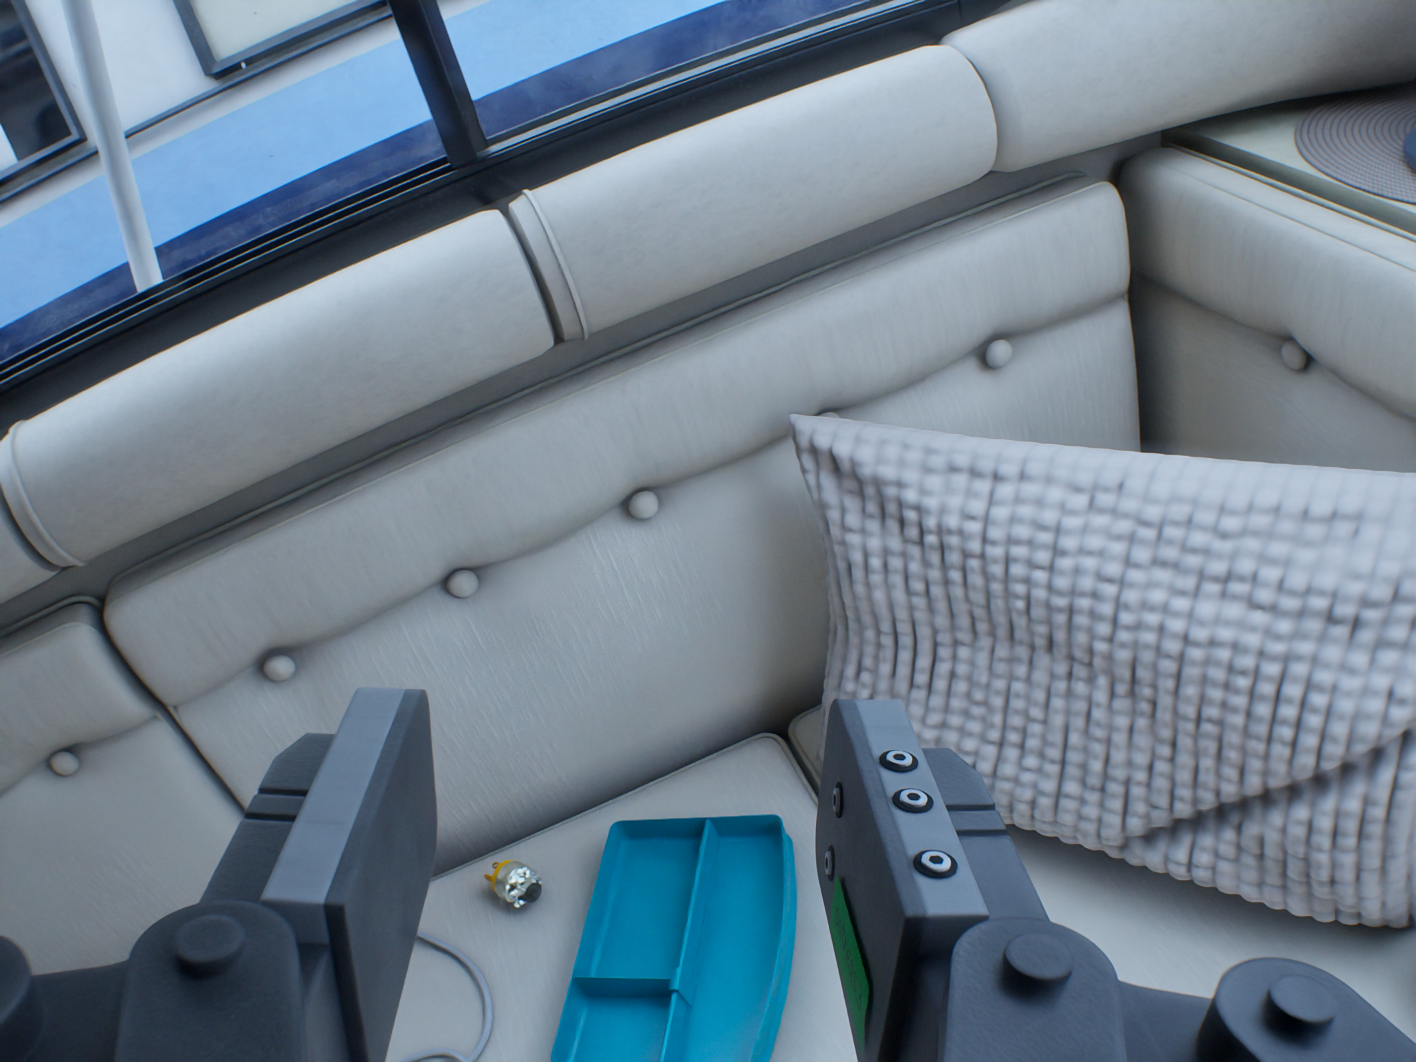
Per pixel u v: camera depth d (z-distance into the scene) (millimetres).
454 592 957
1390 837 656
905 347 942
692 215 808
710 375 906
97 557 893
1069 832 822
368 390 801
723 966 891
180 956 69
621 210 801
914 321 933
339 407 801
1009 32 841
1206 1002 77
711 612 1026
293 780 101
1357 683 646
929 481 833
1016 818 849
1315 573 674
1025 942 75
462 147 828
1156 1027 75
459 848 1100
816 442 871
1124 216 956
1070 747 802
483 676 993
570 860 1035
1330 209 808
